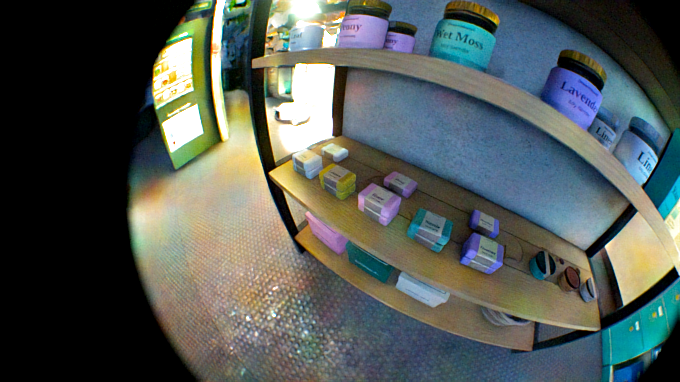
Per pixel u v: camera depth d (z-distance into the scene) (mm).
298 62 169
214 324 235
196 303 226
